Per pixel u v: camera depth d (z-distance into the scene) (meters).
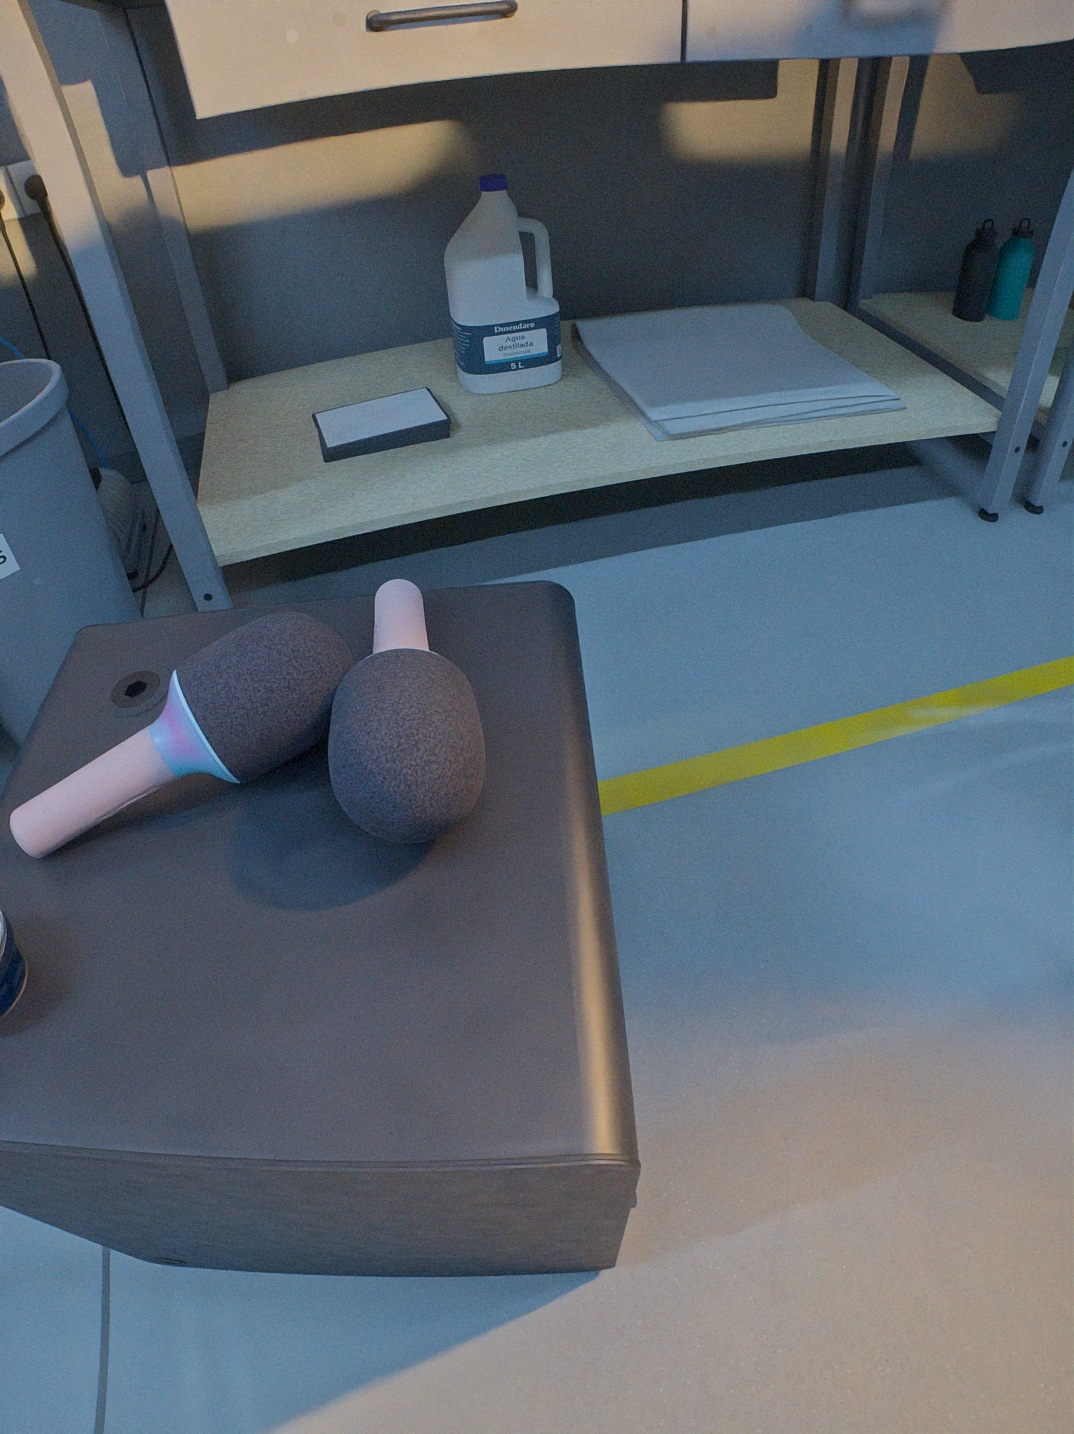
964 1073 0.690
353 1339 0.580
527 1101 0.347
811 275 1.593
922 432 1.187
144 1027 0.380
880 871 0.858
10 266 1.255
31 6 1.027
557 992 0.383
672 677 1.091
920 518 1.322
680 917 0.844
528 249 1.493
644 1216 0.639
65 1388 0.556
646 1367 0.551
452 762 0.396
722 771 0.974
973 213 1.601
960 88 1.403
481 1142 0.335
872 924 0.814
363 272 1.451
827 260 1.550
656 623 1.169
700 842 0.907
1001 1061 0.692
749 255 1.591
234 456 1.262
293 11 0.615
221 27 0.610
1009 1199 0.604
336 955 0.405
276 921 0.420
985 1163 0.629
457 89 1.247
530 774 0.478
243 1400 0.548
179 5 0.593
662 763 0.990
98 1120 0.346
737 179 1.465
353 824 0.462
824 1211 0.623
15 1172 0.370
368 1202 0.378
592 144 1.366
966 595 1.172
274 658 0.440
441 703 0.410
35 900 0.437
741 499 1.385
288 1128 0.343
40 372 0.876
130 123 1.157
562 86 1.279
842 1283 0.579
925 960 0.778
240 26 0.613
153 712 0.539
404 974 0.395
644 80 1.296
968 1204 0.607
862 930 0.811
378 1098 0.352
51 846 0.446
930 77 1.378
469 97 1.262
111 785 0.445
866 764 0.963
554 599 0.591
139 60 1.052
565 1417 0.531
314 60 0.647
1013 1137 0.641
